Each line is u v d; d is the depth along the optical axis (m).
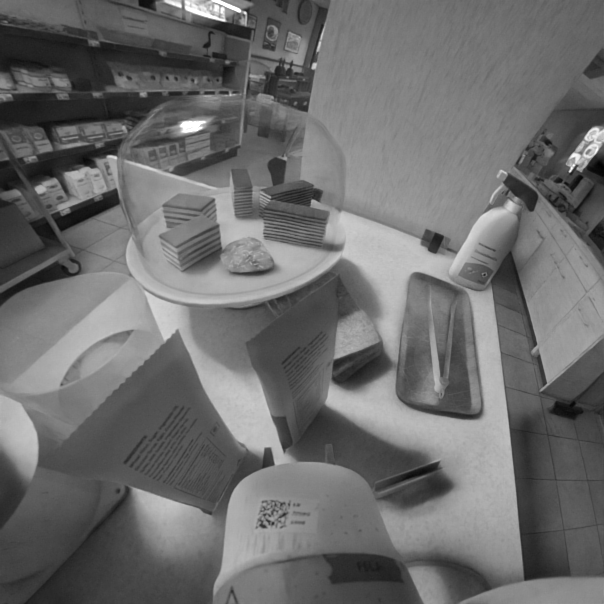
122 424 0.052
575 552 1.228
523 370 1.999
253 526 0.064
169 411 0.075
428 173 0.478
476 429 0.365
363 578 0.057
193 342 0.212
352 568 0.058
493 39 0.252
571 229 2.079
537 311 2.277
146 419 0.063
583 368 1.734
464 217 0.572
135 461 0.056
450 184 0.501
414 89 0.327
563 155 4.008
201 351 0.214
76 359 0.082
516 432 1.588
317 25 3.015
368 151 0.425
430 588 0.207
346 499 0.094
